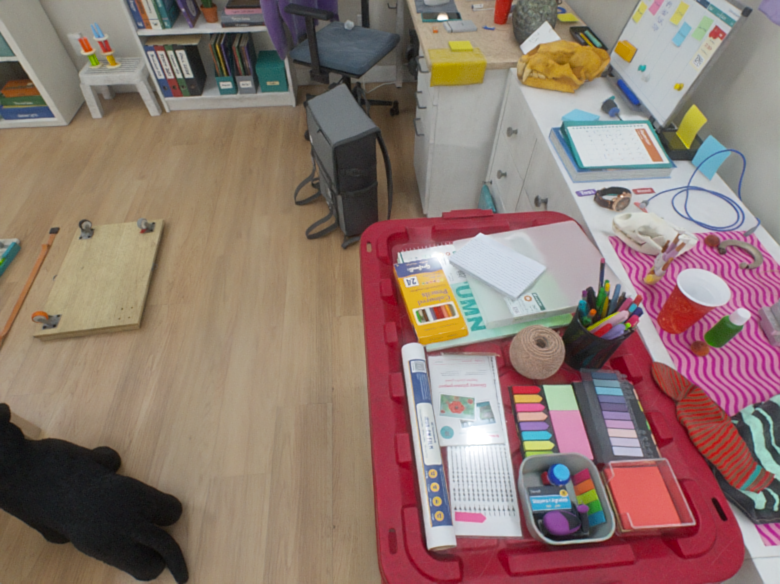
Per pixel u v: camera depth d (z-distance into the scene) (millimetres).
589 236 963
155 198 2177
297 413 1473
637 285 858
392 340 749
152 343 1647
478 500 607
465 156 1785
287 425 1447
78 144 2474
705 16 1054
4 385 1538
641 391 703
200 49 2680
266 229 2037
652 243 868
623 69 1336
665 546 570
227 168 2332
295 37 2168
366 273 855
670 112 1142
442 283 815
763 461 634
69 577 1182
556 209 1135
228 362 1596
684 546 555
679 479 619
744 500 593
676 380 727
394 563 551
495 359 749
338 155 1656
